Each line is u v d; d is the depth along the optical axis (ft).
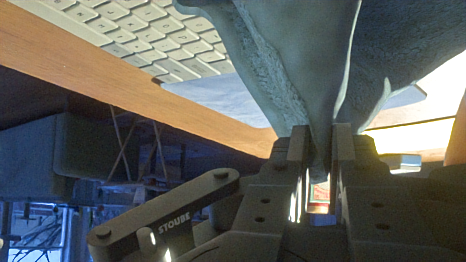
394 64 0.703
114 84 1.372
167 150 12.800
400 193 0.274
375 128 1.638
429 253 0.211
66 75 1.320
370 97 0.545
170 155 15.359
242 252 0.253
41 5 0.745
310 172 0.479
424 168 6.910
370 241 0.238
